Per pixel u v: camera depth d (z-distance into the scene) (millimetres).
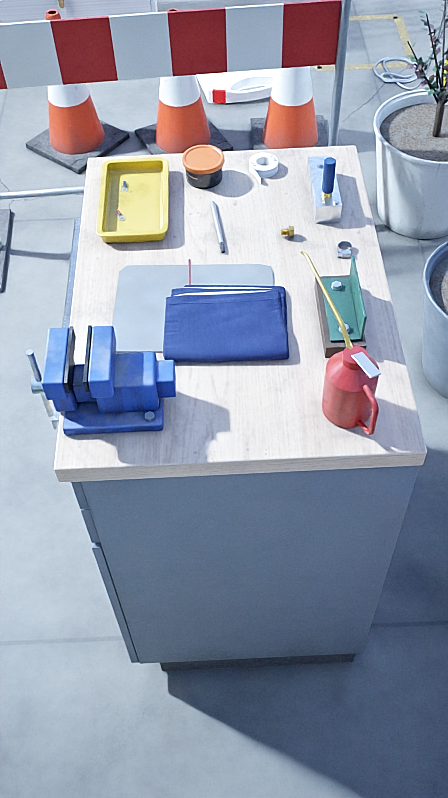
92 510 1190
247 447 1094
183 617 1526
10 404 2263
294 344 1206
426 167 2370
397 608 1863
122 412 1116
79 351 1209
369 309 1246
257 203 1411
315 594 1465
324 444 1093
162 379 1084
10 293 2537
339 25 2149
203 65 2204
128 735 1706
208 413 1131
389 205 2591
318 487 1163
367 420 1116
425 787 1628
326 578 1412
